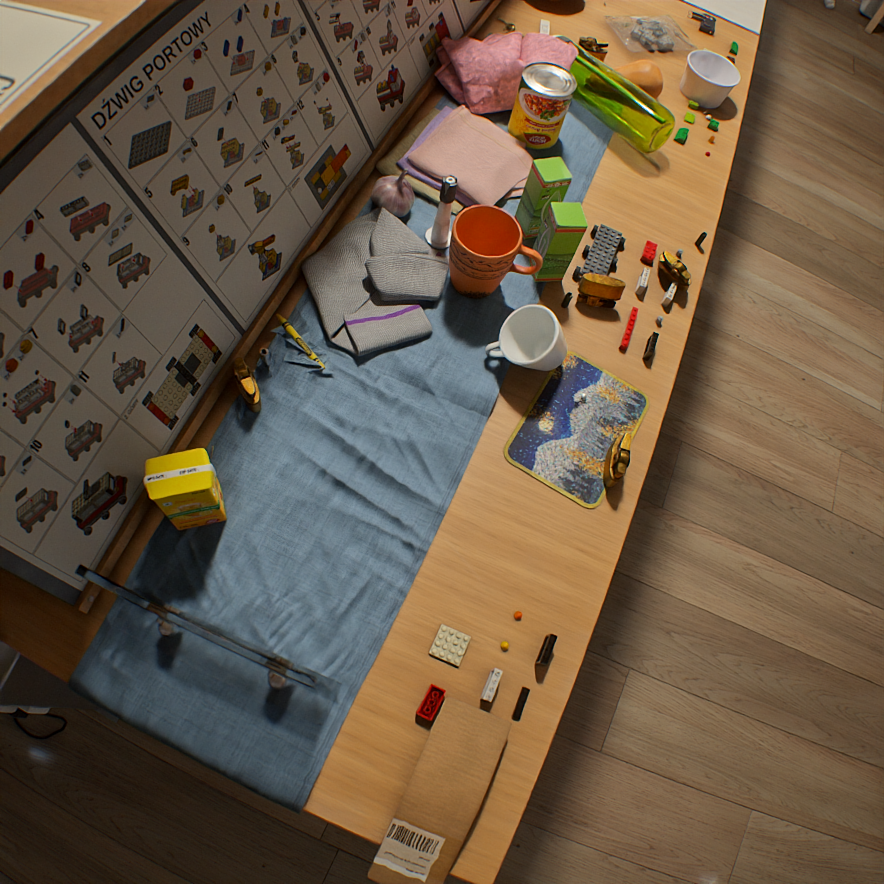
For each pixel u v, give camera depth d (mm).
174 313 662
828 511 1577
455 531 701
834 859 1239
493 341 795
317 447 721
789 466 1615
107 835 1146
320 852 1182
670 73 1055
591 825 1246
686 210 921
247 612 645
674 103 1021
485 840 583
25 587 629
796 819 1273
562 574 693
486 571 687
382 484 712
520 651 658
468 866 572
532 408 765
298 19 712
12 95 315
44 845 1119
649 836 1244
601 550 708
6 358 517
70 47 333
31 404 545
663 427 1620
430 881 564
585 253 855
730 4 1192
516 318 756
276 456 712
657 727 1336
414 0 886
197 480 586
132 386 635
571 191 907
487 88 910
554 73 865
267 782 581
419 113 942
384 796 591
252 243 734
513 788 604
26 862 1099
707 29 1117
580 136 957
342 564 674
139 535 664
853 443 1665
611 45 1068
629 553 1485
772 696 1381
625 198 915
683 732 1336
